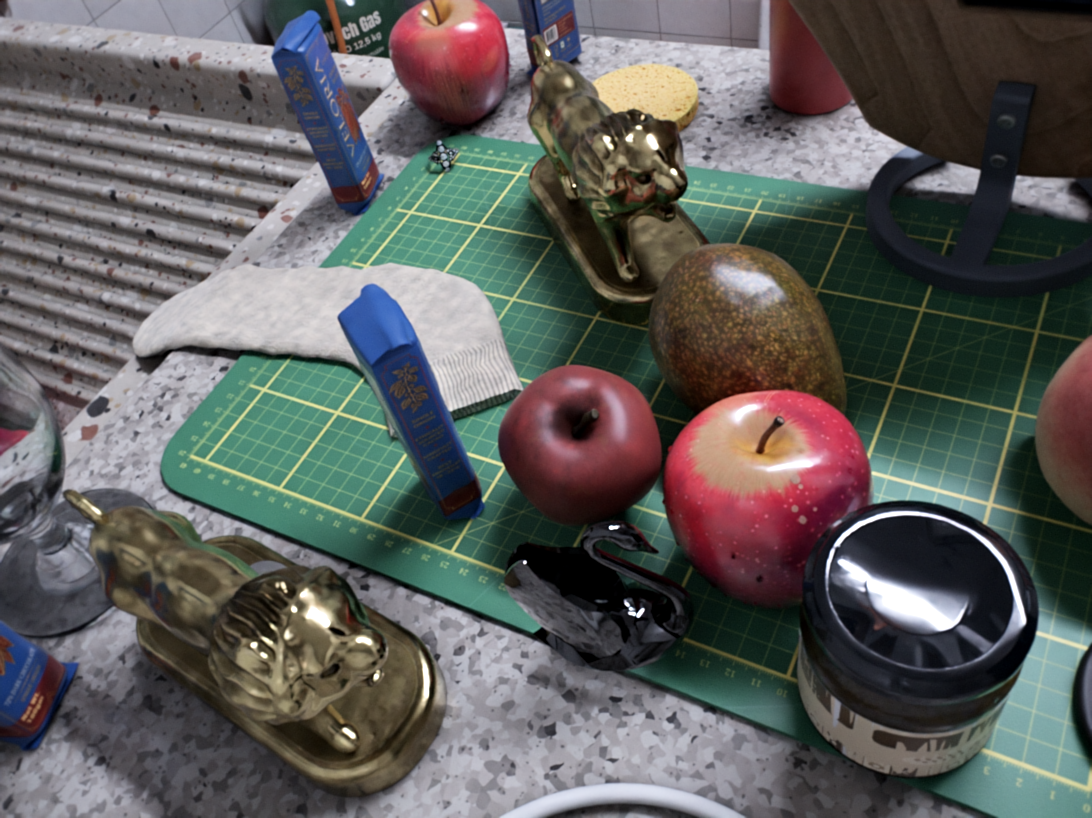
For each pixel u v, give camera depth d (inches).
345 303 20.46
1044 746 12.41
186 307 22.15
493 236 21.36
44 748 15.40
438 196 22.73
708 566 13.25
